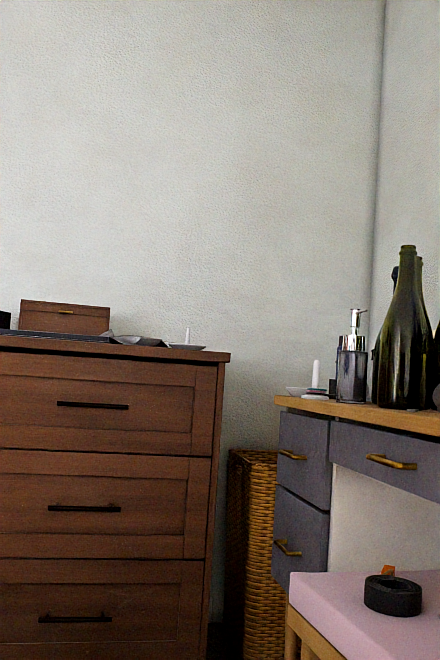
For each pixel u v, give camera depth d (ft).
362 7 7.400
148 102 6.806
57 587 4.891
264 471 5.608
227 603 6.276
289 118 7.132
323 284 7.106
